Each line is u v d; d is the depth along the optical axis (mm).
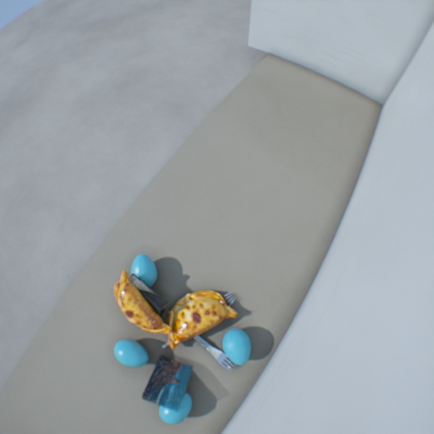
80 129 873
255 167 725
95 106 921
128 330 547
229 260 618
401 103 577
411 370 141
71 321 549
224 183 704
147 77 984
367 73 789
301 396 276
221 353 526
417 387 124
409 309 189
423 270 200
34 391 466
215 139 766
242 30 1142
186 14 1226
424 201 260
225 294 584
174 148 828
